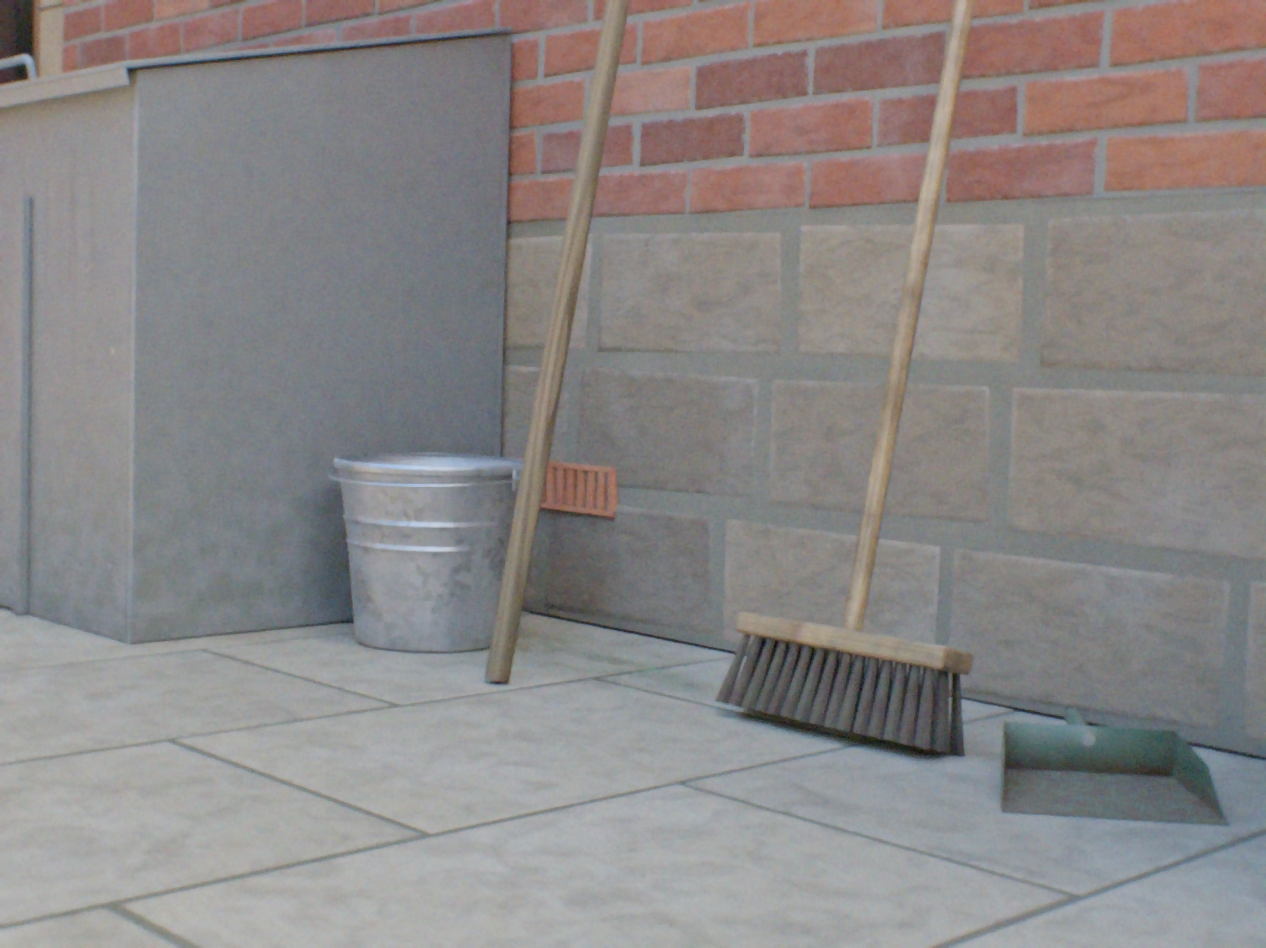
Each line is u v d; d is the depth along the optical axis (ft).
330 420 8.545
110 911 4.252
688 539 8.380
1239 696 6.380
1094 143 6.745
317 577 8.557
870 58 7.515
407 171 8.759
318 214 8.414
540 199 9.083
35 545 8.548
